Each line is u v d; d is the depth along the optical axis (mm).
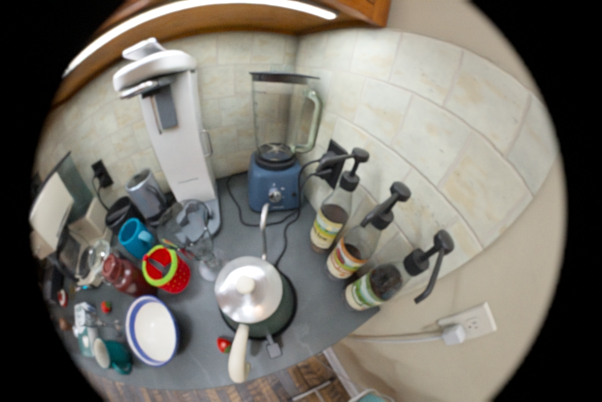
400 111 175
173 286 255
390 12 83
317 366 778
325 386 664
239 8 108
